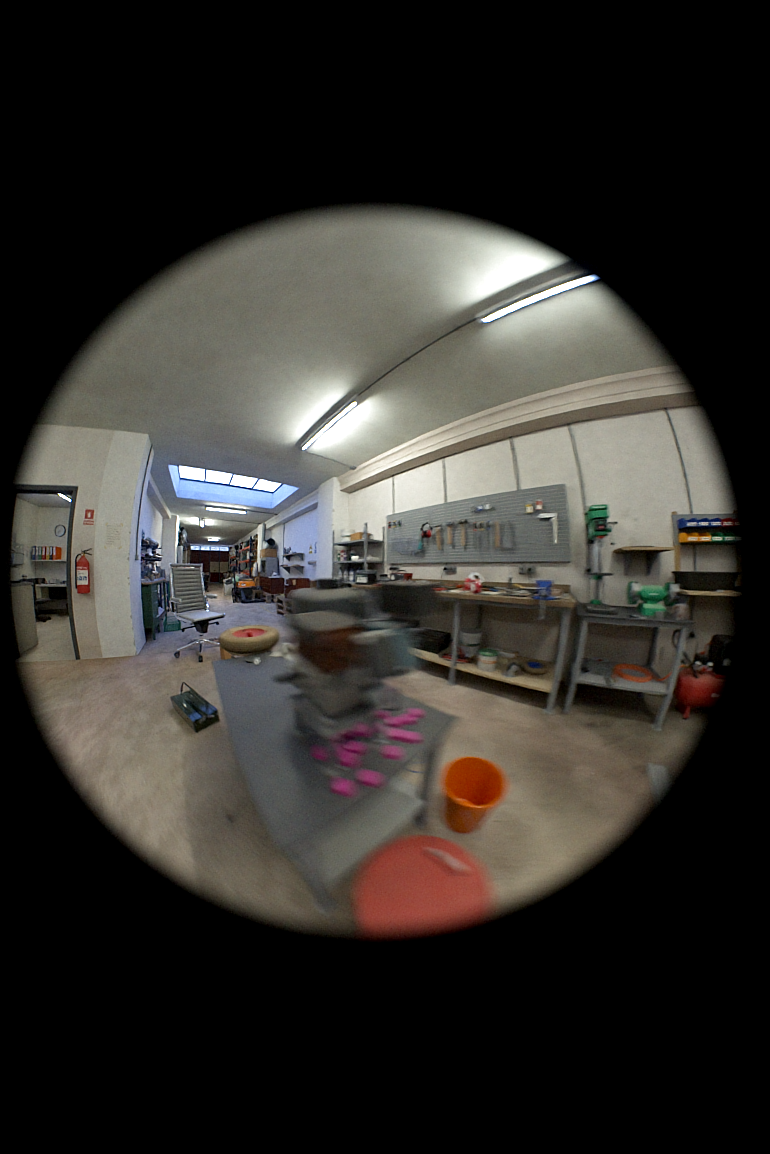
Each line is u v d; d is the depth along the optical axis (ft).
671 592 2.487
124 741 2.205
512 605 4.856
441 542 8.542
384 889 0.650
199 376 3.979
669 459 2.678
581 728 3.050
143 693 3.856
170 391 4.112
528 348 3.241
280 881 1.025
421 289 2.369
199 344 2.985
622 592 4.050
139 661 5.407
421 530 9.118
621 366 2.489
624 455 3.680
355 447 9.255
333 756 1.301
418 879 0.706
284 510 19.535
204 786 2.074
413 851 0.944
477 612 7.346
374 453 9.826
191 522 21.738
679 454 2.401
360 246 1.539
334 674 1.345
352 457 10.225
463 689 5.674
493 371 4.307
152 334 2.168
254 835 1.544
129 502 5.579
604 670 3.664
